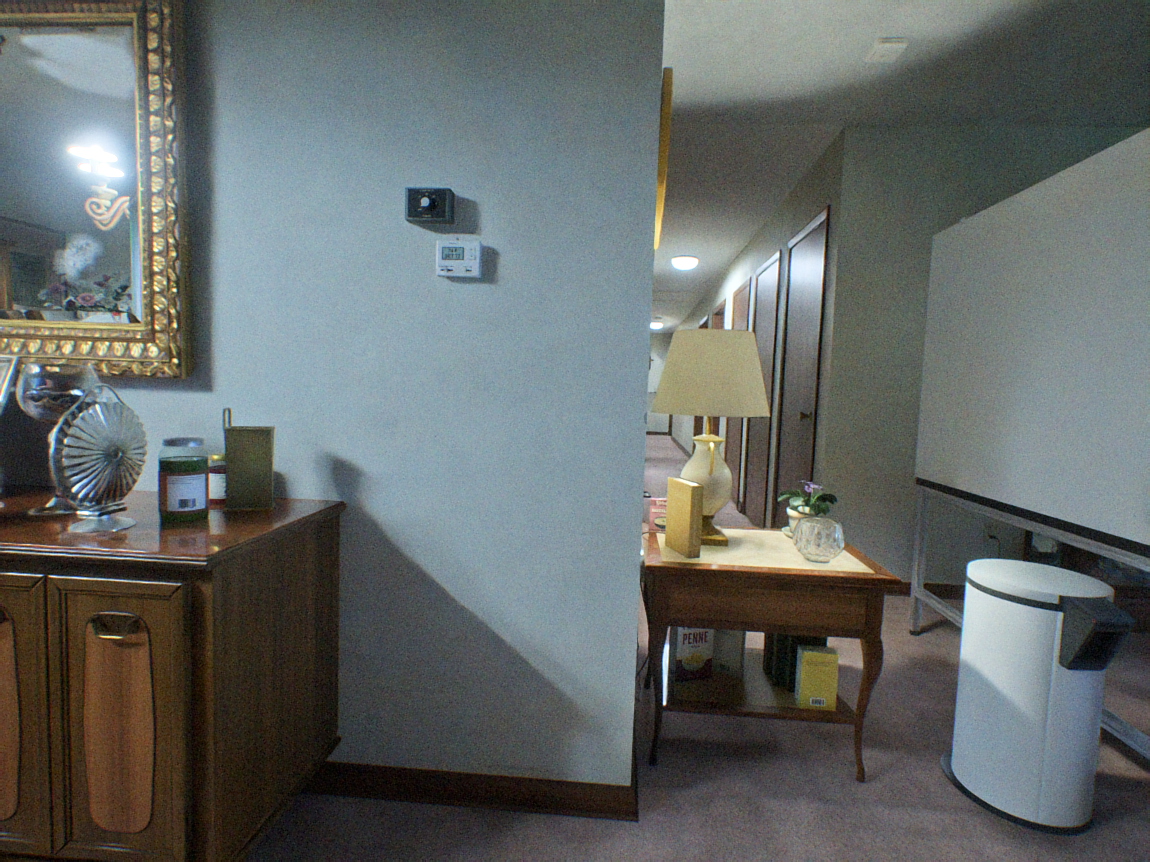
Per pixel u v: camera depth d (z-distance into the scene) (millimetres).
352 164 1389
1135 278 1520
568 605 1422
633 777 1485
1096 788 1611
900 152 3011
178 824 1013
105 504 1110
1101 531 1602
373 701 1474
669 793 1528
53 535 1046
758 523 4566
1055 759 1426
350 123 1383
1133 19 2120
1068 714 1416
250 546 1069
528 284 1378
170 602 991
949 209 3012
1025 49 2322
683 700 1667
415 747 1474
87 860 1053
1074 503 1693
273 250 1416
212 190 1418
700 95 2774
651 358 14044
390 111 1375
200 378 1451
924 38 2275
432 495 1428
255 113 1398
